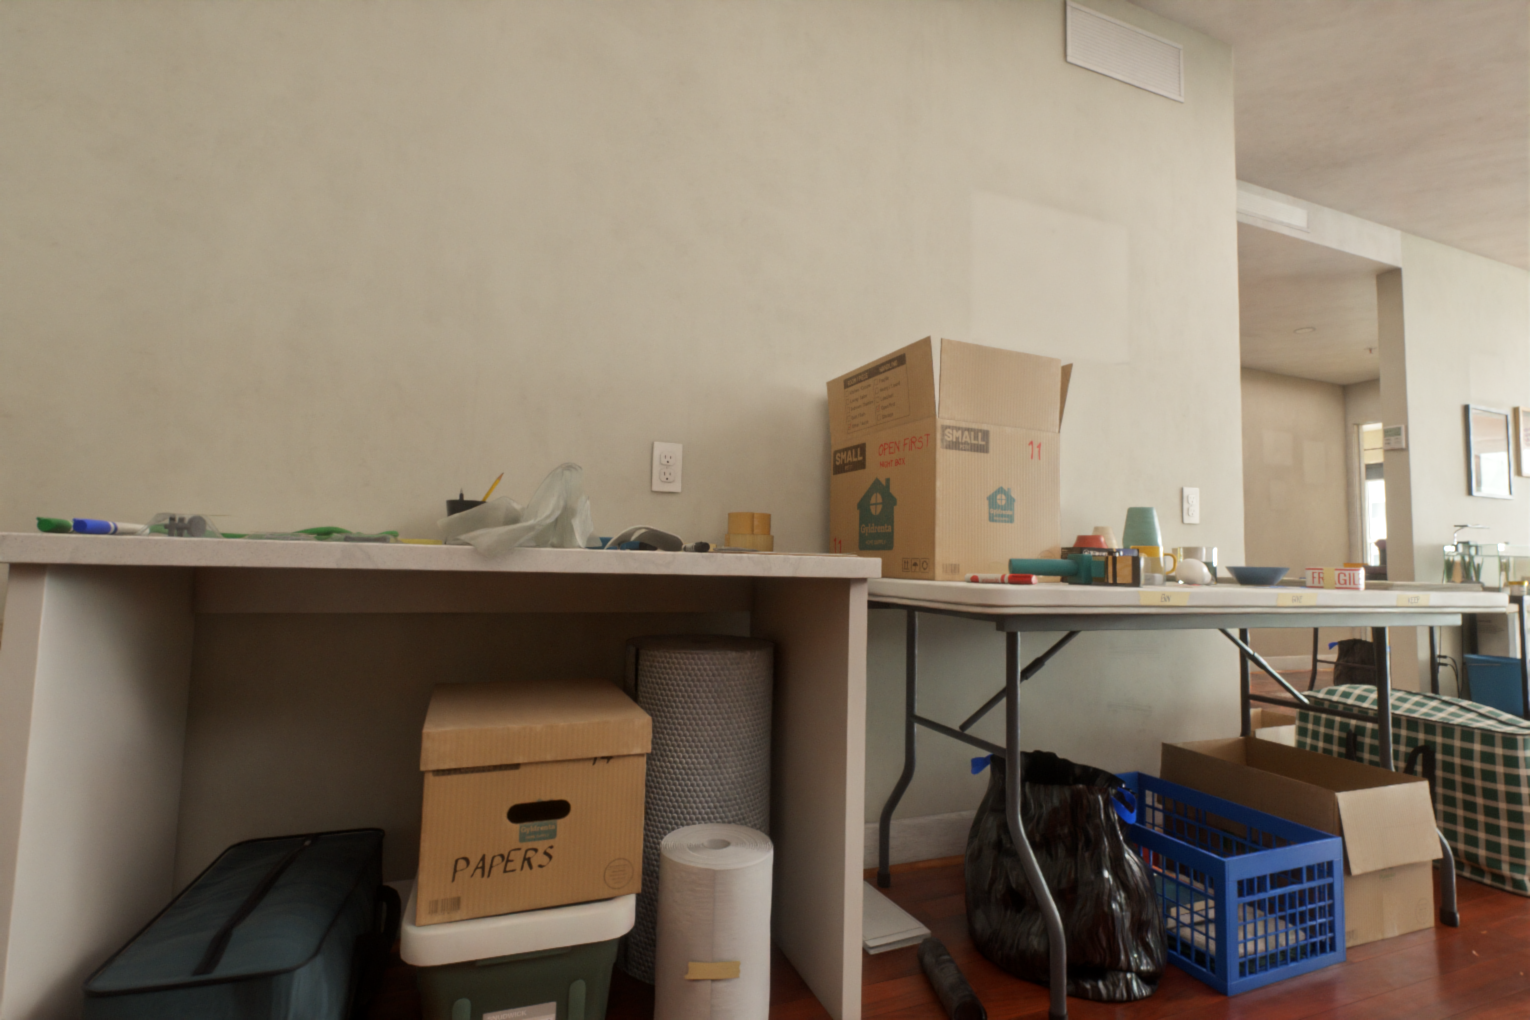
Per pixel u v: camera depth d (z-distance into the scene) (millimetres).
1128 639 2142
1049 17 2176
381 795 1407
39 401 1253
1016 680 1324
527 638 1523
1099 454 2144
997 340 2030
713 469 1698
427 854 999
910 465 1443
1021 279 2075
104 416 1284
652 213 1681
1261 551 5619
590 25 1653
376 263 1460
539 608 1488
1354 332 4787
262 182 1396
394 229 1476
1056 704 2029
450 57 1537
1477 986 1354
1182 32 2390
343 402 1424
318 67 1443
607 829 1095
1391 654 3718
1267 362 5521
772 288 1782
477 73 1555
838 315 1846
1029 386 1465
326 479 1405
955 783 1891
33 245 1262
